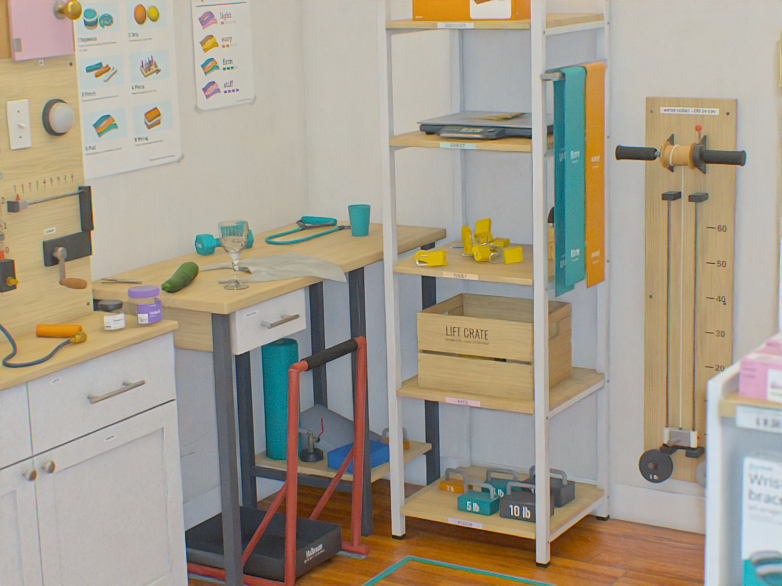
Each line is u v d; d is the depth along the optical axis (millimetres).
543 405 4347
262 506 5002
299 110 5075
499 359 4599
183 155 4594
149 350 3950
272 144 4965
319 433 4985
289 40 4994
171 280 4087
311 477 4794
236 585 4168
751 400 2079
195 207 4663
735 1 4312
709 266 4467
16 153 3835
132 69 4363
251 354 4968
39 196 3914
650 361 4619
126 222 4406
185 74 4570
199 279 4259
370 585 4364
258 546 4603
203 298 4028
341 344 4315
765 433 2272
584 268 4351
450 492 4780
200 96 4631
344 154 5064
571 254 4272
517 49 4677
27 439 3607
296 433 4174
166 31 4474
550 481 4680
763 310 4446
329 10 4985
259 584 4330
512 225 4802
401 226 4957
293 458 4187
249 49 4813
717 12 4344
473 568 4459
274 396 4863
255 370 4994
